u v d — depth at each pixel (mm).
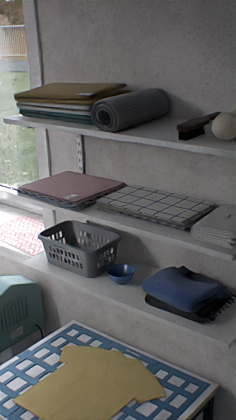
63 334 2235
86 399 1842
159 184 1831
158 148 1786
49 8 1909
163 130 1526
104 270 1918
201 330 1552
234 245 1426
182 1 1555
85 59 1873
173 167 1769
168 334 2029
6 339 2308
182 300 1564
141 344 2148
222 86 1559
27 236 2633
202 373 1975
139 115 1562
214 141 1380
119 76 1798
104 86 1731
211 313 1594
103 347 2137
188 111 1663
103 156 1963
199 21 1540
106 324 2255
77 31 1857
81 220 2152
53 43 1951
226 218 1496
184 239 1489
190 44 1584
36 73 2039
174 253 1883
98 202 1730
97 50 1825
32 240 2584
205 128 1528
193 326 1574
